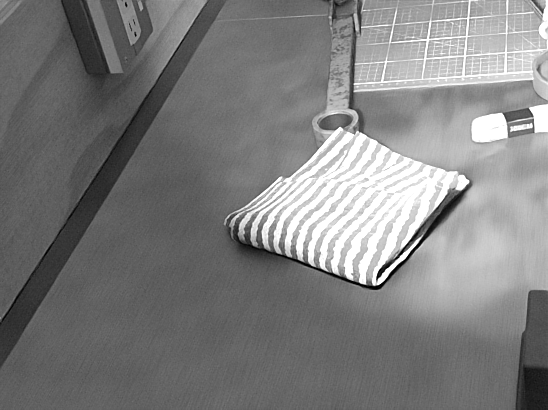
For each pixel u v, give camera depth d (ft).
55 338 3.248
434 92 4.006
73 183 3.811
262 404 2.854
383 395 2.798
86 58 3.856
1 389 3.107
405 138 3.785
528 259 3.130
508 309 2.974
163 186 3.831
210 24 4.877
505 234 3.243
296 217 3.308
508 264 3.128
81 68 3.868
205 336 3.122
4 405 3.049
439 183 3.238
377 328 3.010
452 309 3.016
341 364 2.920
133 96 4.293
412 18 4.521
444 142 3.717
